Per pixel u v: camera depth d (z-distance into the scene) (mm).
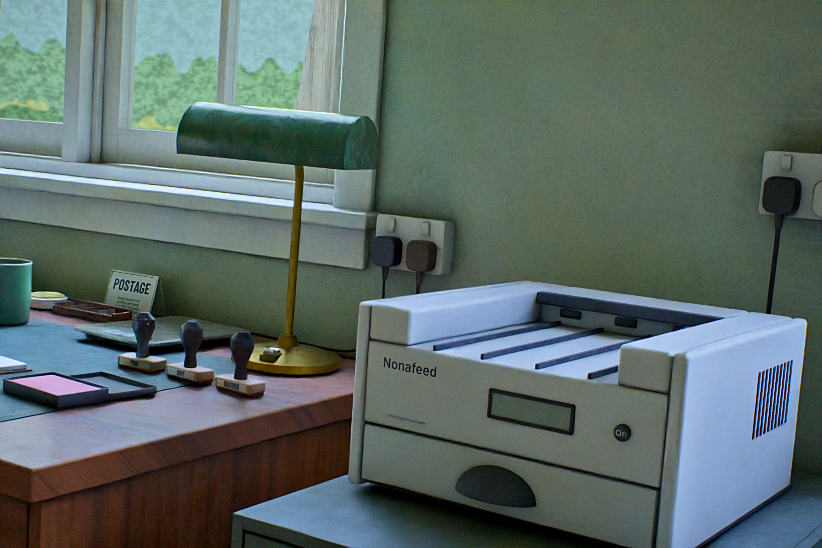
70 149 2247
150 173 2140
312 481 1566
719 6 1549
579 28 1654
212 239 2013
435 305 1281
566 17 1664
